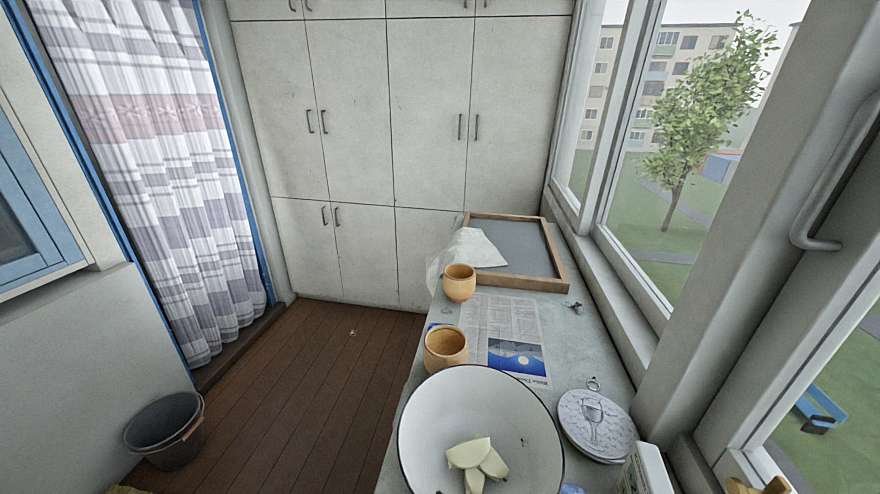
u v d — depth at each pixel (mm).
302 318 2020
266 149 1715
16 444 893
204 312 1501
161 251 1239
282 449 1289
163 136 1236
